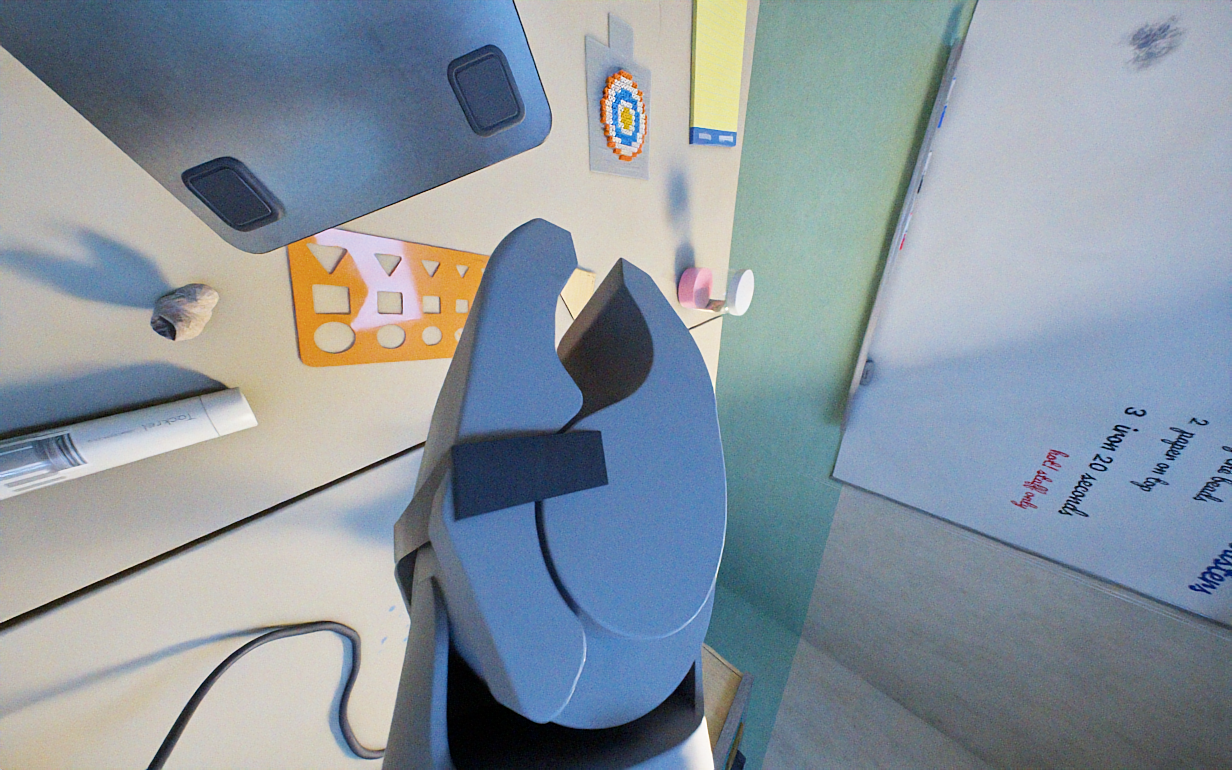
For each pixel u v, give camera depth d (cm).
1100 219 105.3
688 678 8.3
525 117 13.1
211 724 24.5
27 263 15.7
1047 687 149.9
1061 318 115.1
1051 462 126.6
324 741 30.6
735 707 144.7
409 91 12.2
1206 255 97.5
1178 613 121.4
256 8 10.7
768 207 159.4
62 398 17.1
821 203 146.3
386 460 29.0
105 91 11.4
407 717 5.9
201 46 11.0
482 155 13.6
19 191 15.3
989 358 127.9
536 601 5.0
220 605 23.1
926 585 166.3
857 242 142.5
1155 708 132.4
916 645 178.2
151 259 17.9
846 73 130.3
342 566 28.0
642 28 38.4
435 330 29.0
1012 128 110.0
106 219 16.8
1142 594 123.6
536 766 5.7
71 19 10.5
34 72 11.1
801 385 174.0
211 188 13.0
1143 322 106.2
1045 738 156.4
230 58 11.3
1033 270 115.5
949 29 113.0
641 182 44.3
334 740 31.2
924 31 116.2
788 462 191.3
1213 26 89.0
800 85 139.6
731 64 52.3
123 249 17.3
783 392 181.0
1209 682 122.5
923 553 162.7
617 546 6.1
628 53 37.8
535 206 33.4
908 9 117.1
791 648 217.9
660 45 41.1
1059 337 116.5
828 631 208.6
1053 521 131.2
